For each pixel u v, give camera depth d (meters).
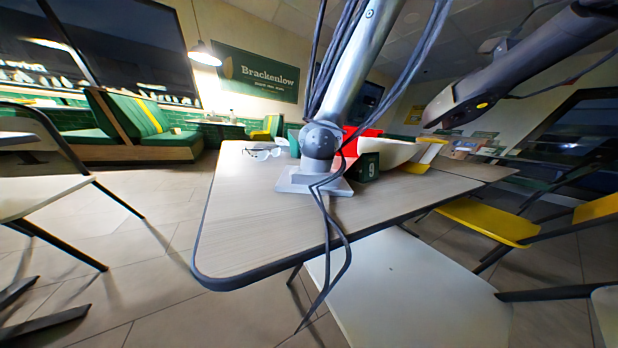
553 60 0.180
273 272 0.122
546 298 0.272
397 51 2.566
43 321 0.435
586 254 1.060
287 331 0.496
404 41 2.273
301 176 0.231
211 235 0.136
